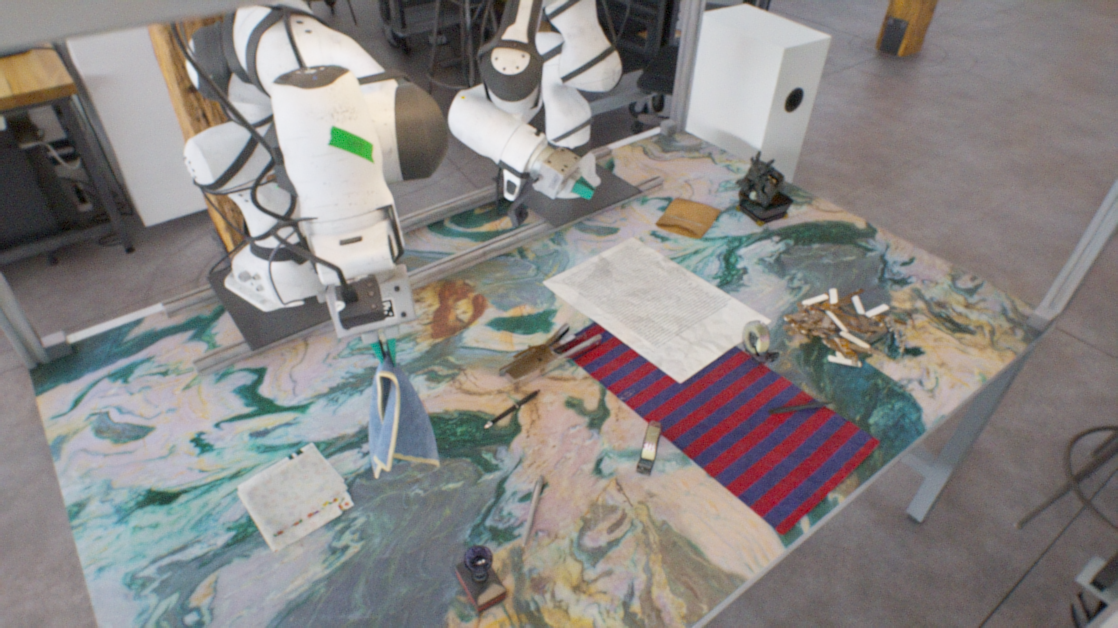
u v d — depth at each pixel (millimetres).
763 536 1122
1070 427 2317
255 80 857
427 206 3315
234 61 900
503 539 1111
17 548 1930
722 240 1764
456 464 1222
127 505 1150
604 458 1236
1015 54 4976
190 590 1039
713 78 2275
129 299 2758
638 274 1650
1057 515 2056
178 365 1399
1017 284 2910
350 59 826
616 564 1081
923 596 1858
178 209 3053
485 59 1167
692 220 1831
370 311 567
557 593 1044
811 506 1161
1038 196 3463
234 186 1286
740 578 1066
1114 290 2888
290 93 607
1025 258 3055
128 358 1412
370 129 644
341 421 1293
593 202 1826
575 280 1629
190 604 1023
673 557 1091
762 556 1095
